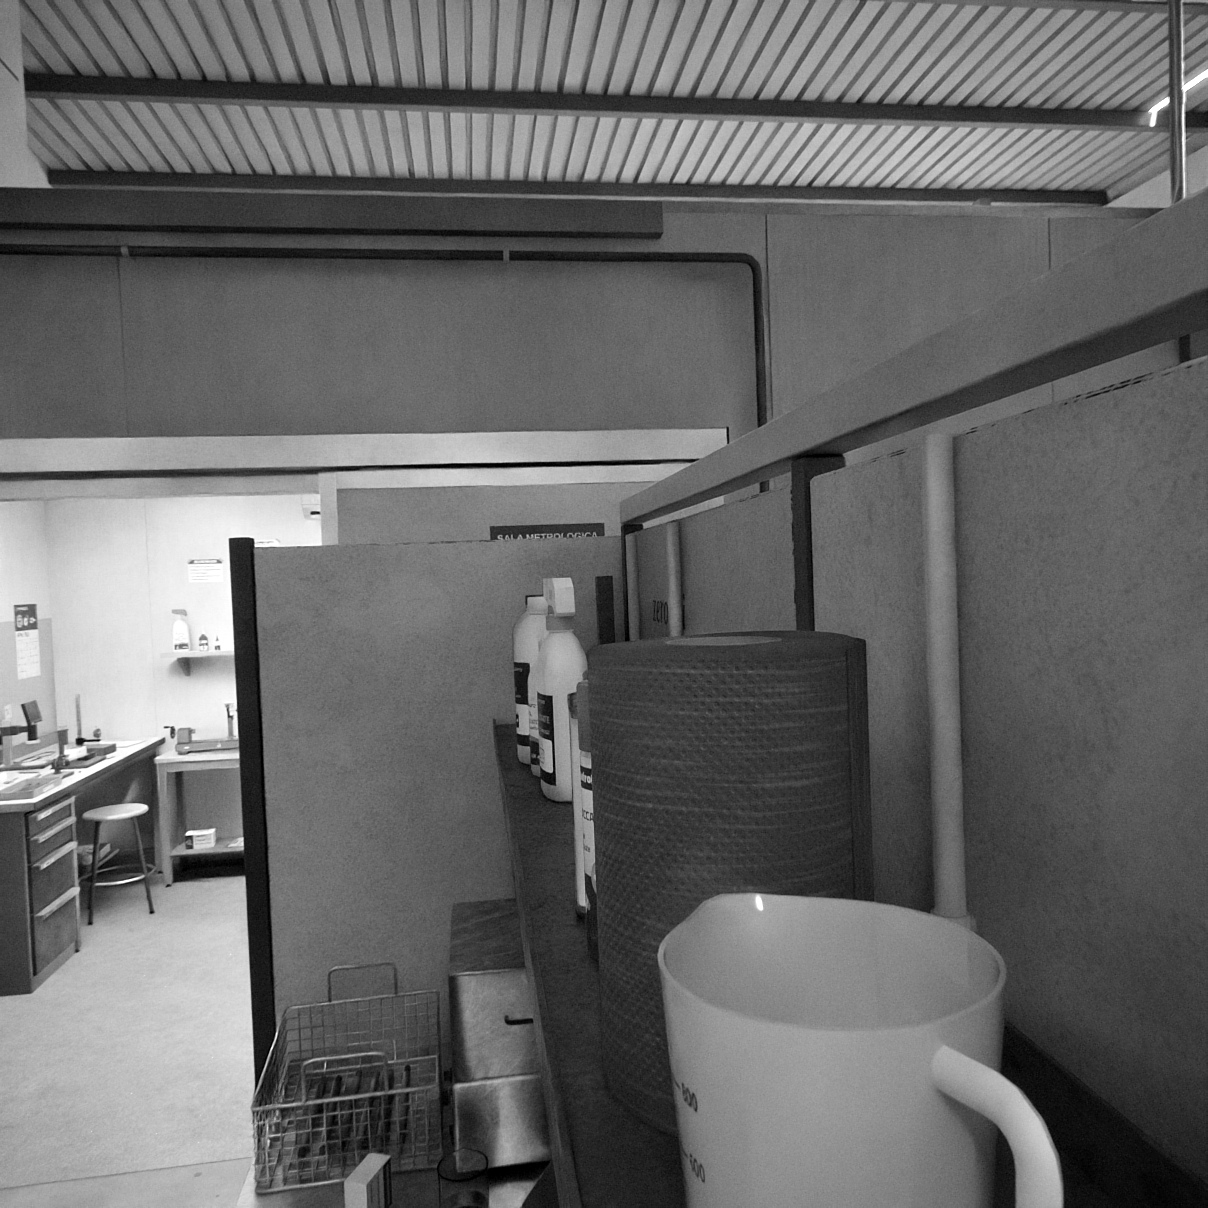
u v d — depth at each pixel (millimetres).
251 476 2977
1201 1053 422
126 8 9055
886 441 3276
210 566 6349
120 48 9708
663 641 554
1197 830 418
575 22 9552
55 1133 3295
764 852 463
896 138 12390
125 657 6290
